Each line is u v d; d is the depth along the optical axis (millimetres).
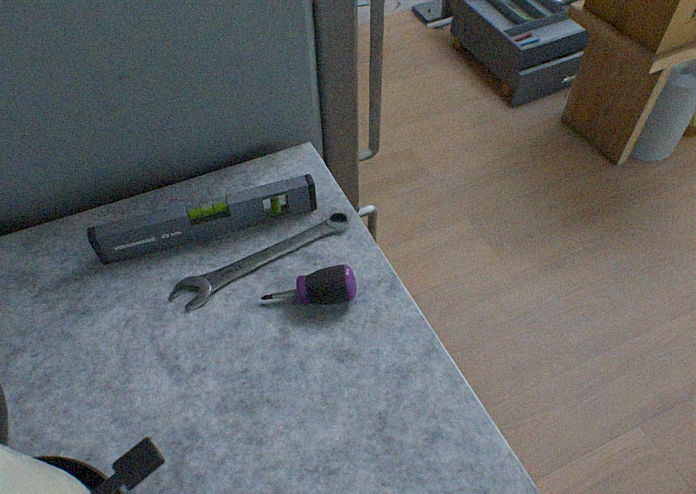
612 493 1320
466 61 2410
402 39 2518
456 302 1644
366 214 984
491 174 1980
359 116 2184
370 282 574
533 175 1975
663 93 1824
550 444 1388
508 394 1467
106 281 576
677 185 1940
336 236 612
